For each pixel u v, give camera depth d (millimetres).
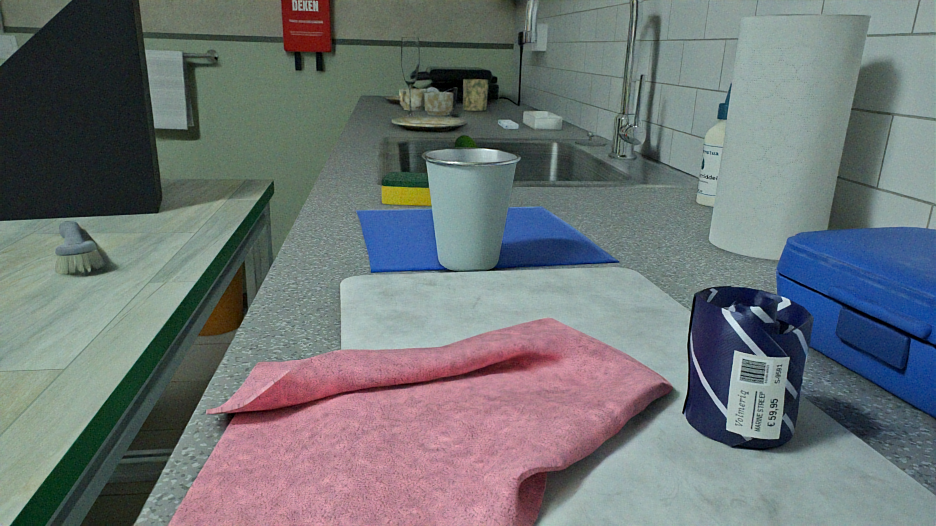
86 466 498
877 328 411
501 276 578
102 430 526
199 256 888
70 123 1022
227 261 960
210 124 2710
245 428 358
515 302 520
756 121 661
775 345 311
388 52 2696
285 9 2573
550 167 1511
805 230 673
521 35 2233
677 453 330
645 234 765
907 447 363
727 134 700
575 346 405
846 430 356
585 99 1742
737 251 699
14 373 572
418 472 306
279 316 510
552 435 313
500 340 402
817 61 624
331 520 277
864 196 729
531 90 2396
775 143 654
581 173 1375
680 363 425
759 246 684
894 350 400
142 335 649
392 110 2137
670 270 642
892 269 416
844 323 435
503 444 317
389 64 2711
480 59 2741
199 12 2584
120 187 1070
